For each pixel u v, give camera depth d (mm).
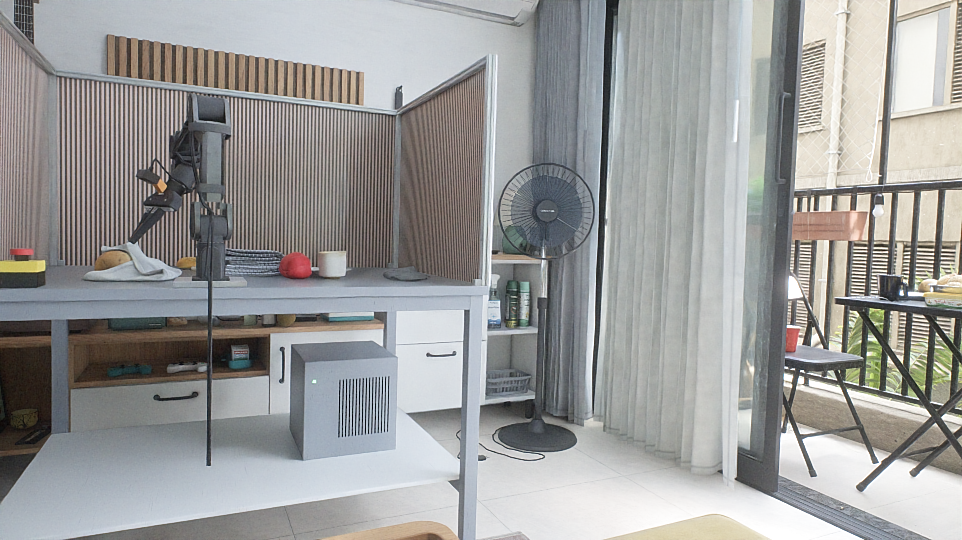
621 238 2671
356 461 1770
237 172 2154
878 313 3122
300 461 1757
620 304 2686
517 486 2189
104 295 1270
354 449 1823
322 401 1775
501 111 3178
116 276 1482
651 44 2525
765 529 1918
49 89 1897
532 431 2679
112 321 2181
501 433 2705
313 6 2742
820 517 2003
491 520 1920
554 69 3034
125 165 2010
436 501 2045
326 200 2289
